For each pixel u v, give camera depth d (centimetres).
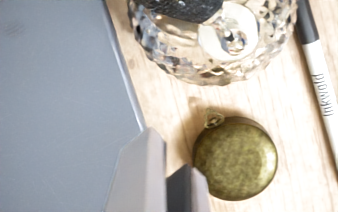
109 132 39.7
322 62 40.7
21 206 40.8
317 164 43.5
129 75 40.2
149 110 42.1
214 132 41.2
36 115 39.3
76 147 39.9
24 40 38.0
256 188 42.2
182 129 42.5
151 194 12.9
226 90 41.9
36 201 40.8
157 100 41.9
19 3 37.4
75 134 39.7
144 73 41.4
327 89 41.1
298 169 43.6
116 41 39.3
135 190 13.3
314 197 44.2
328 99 41.3
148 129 15.3
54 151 39.9
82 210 41.1
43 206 40.9
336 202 44.4
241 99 42.1
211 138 41.2
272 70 41.7
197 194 14.8
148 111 42.1
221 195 42.3
